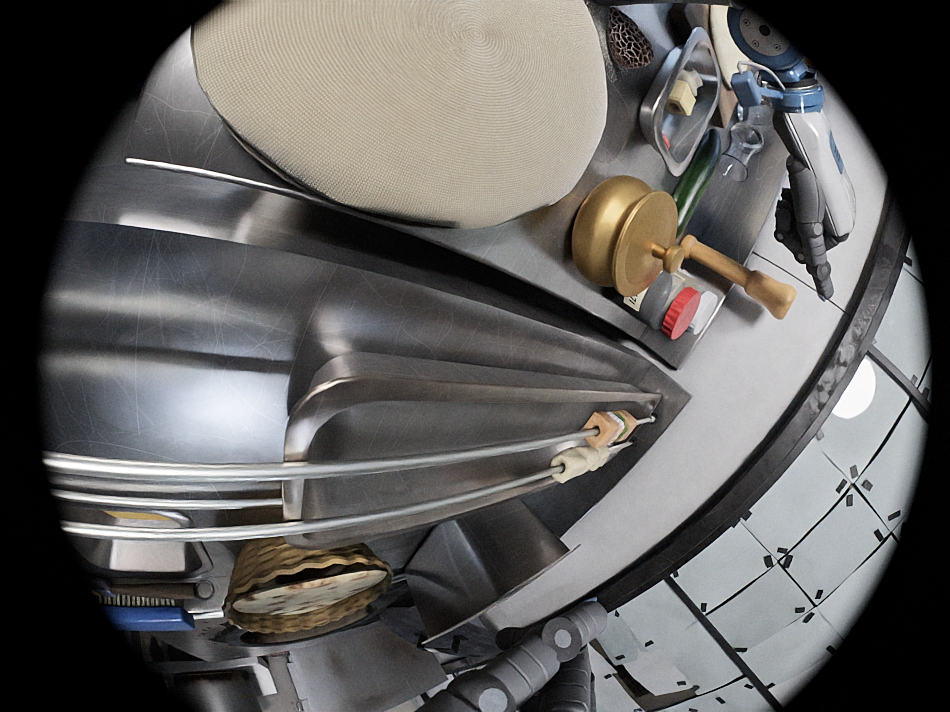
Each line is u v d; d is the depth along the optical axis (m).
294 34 0.056
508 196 0.166
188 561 0.194
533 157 0.151
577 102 0.136
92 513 0.122
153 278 0.082
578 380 0.320
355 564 0.349
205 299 0.106
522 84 0.112
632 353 0.456
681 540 0.417
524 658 0.095
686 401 0.460
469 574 0.331
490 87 0.107
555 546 0.363
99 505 0.095
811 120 0.104
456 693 0.077
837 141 0.200
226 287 0.110
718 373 0.437
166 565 0.172
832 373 0.259
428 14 0.070
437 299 0.186
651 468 0.516
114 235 0.059
